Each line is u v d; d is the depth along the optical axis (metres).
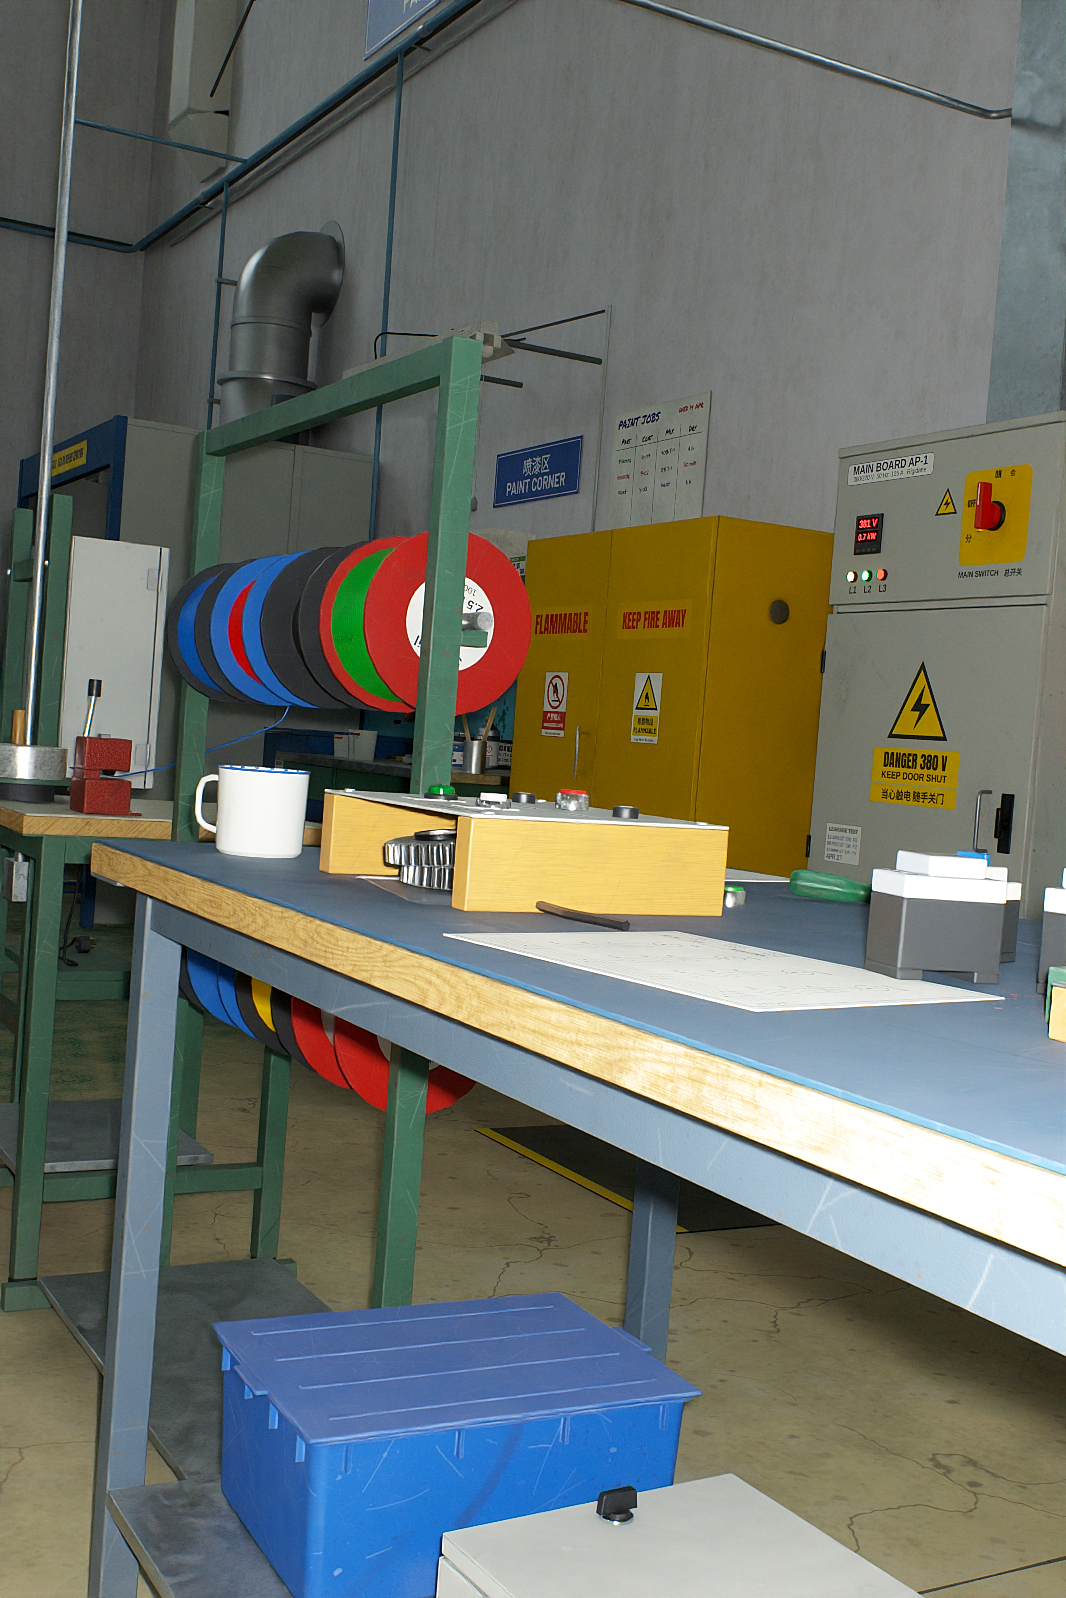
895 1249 0.742
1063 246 4.313
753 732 4.949
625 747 5.178
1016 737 4.015
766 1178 0.823
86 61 11.685
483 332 5.856
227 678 2.601
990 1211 0.632
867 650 4.497
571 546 5.523
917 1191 0.666
